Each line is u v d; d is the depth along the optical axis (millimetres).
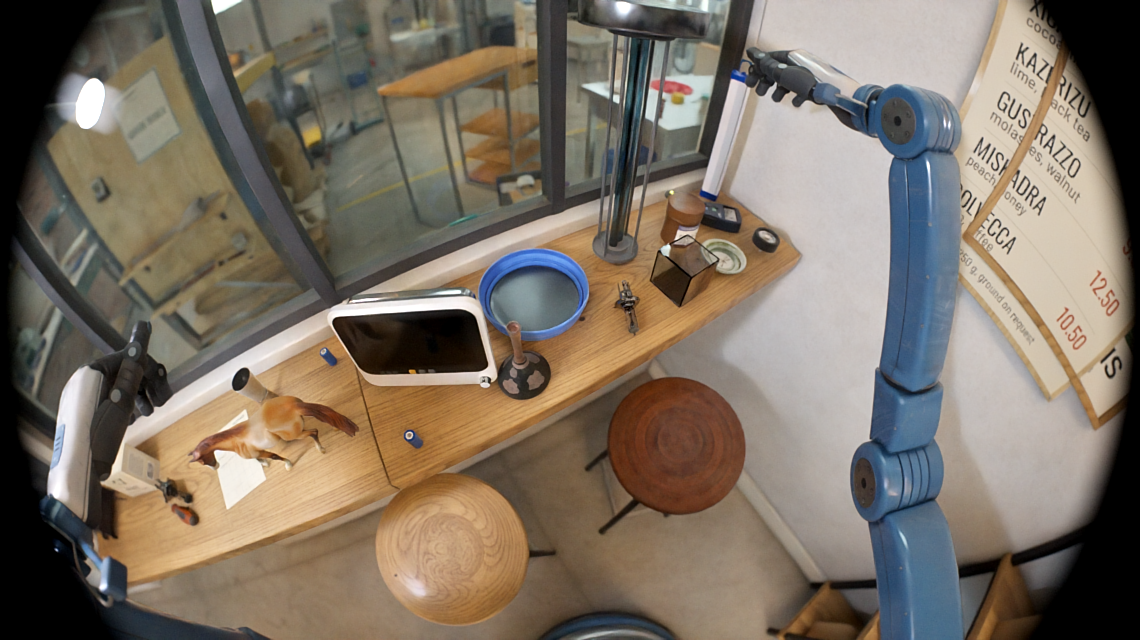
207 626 139
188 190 949
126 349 157
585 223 703
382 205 2471
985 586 293
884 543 258
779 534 1132
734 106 604
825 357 756
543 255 632
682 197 641
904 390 286
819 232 654
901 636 158
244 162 301
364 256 2120
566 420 1505
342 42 4289
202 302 1526
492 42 5418
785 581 1029
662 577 1096
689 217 616
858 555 765
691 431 742
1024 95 146
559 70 464
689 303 598
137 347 168
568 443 1442
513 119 2323
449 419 464
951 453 452
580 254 665
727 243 669
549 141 562
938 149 198
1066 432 171
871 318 602
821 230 647
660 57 5748
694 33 296
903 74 334
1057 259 180
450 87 1462
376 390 485
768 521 1179
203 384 426
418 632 920
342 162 2996
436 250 597
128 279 807
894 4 269
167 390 217
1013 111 178
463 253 621
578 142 3063
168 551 249
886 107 223
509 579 547
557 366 520
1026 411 271
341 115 3973
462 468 1337
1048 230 187
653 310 587
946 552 185
